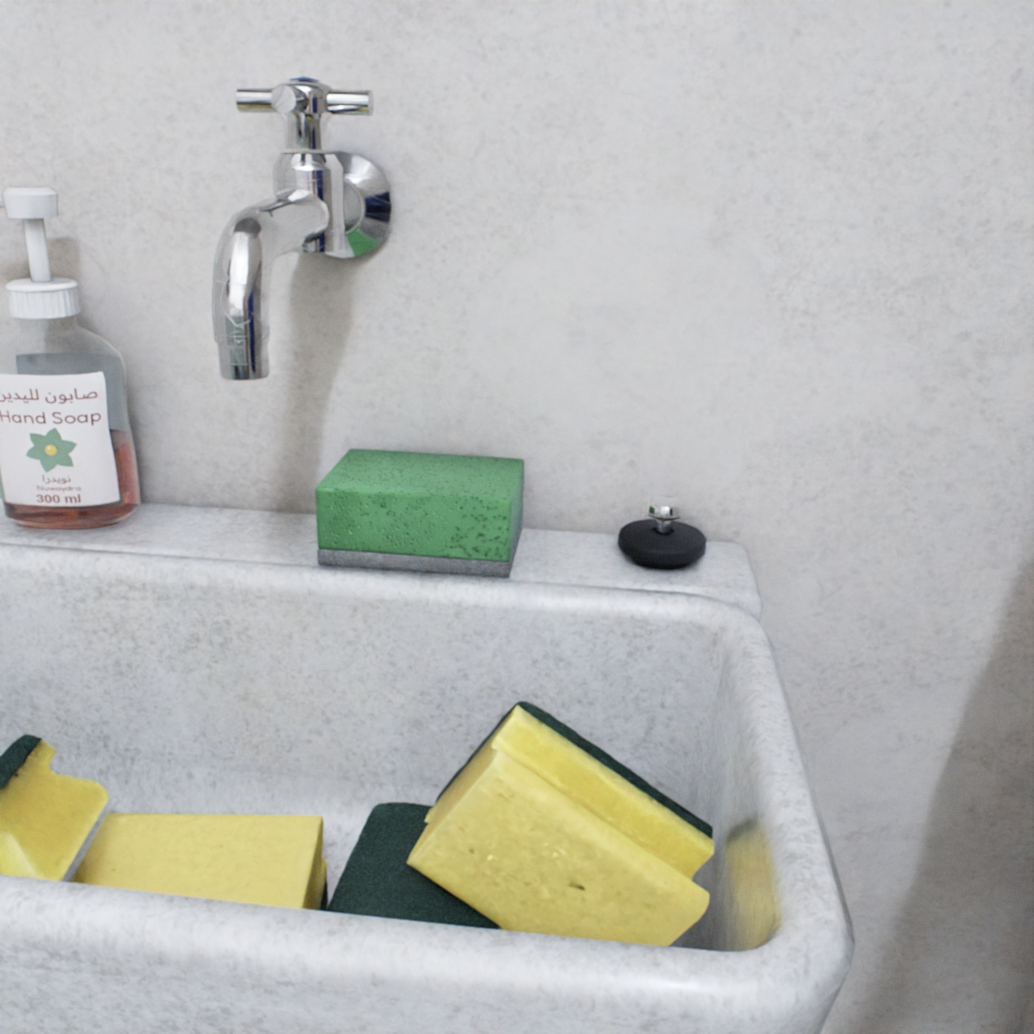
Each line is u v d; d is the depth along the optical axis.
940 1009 0.653
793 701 0.580
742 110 0.467
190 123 0.496
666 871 0.362
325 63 0.479
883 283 0.489
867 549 0.540
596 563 0.505
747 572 0.502
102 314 0.538
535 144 0.483
